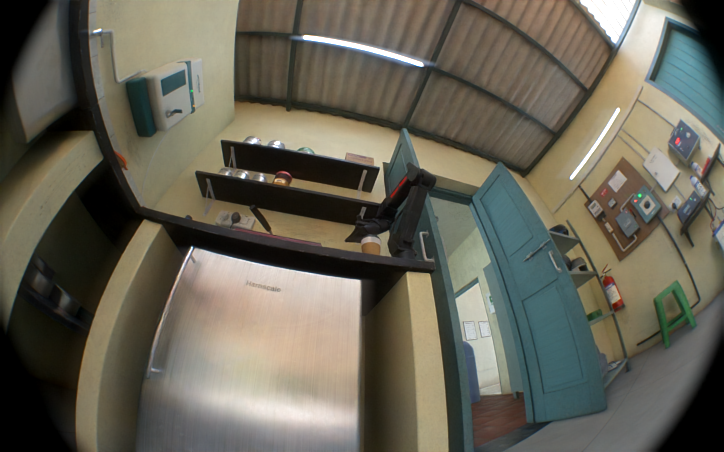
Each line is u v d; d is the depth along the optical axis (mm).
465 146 2542
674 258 535
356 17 1481
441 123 2399
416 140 2440
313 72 1936
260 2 1300
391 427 411
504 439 627
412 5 1356
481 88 1905
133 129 664
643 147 933
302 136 1880
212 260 475
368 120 2417
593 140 1634
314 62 1850
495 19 1331
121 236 559
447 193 2098
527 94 1879
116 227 514
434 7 1366
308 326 441
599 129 1526
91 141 233
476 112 2197
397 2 1350
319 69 1930
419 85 2047
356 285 545
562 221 2086
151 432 137
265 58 1777
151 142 835
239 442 217
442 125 2407
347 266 592
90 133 223
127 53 423
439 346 466
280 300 465
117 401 156
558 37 1226
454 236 4136
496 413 1240
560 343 823
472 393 2171
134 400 219
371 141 2120
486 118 2230
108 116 466
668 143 567
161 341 294
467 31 1478
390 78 2006
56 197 147
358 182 1490
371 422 539
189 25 729
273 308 447
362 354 815
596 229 1568
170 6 502
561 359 764
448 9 1355
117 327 257
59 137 169
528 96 1921
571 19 997
